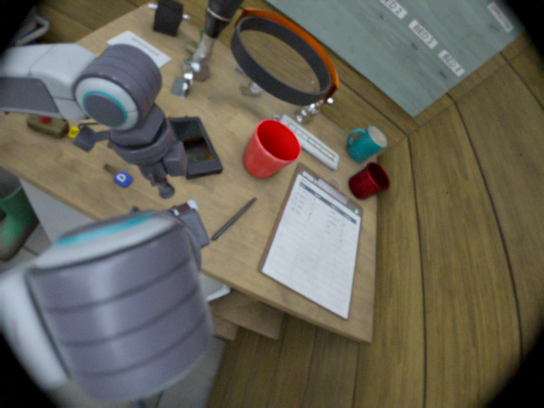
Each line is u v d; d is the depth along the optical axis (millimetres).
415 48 587
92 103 216
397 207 710
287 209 583
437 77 655
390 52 644
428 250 552
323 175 710
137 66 228
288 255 528
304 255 548
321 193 665
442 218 561
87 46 511
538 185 400
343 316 526
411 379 432
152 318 90
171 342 94
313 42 505
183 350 97
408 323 503
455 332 412
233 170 561
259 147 501
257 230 523
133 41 580
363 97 777
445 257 507
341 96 793
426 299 496
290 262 523
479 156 548
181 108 566
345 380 553
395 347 498
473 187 527
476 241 464
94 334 81
